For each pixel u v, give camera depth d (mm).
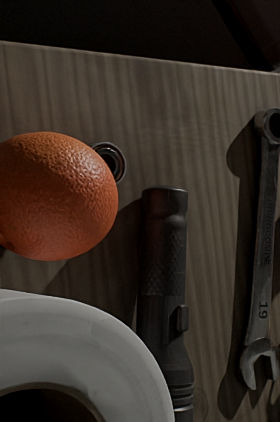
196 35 891
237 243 459
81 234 295
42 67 363
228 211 454
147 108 411
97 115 386
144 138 408
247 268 464
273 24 808
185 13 873
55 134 304
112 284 387
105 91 390
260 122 468
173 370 360
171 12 887
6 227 289
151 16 916
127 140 399
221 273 447
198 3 847
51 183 281
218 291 444
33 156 285
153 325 370
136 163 403
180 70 431
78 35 1047
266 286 465
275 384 478
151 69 415
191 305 427
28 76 357
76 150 295
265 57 847
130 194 399
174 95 426
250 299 458
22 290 348
